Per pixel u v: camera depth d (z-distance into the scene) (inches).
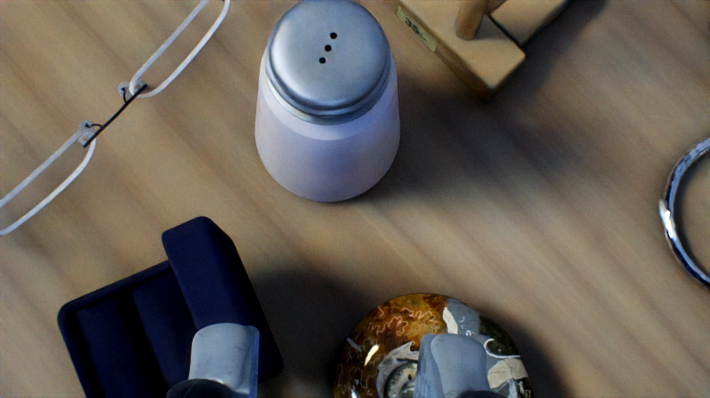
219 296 15.14
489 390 9.05
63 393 17.87
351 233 18.46
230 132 18.71
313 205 18.53
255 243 18.39
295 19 14.59
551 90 18.98
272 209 18.50
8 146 18.58
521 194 18.64
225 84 18.86
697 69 19.12
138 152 18.62
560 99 18.95
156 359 17.44
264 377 16.07
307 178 17.21
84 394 17.88
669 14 19.29
